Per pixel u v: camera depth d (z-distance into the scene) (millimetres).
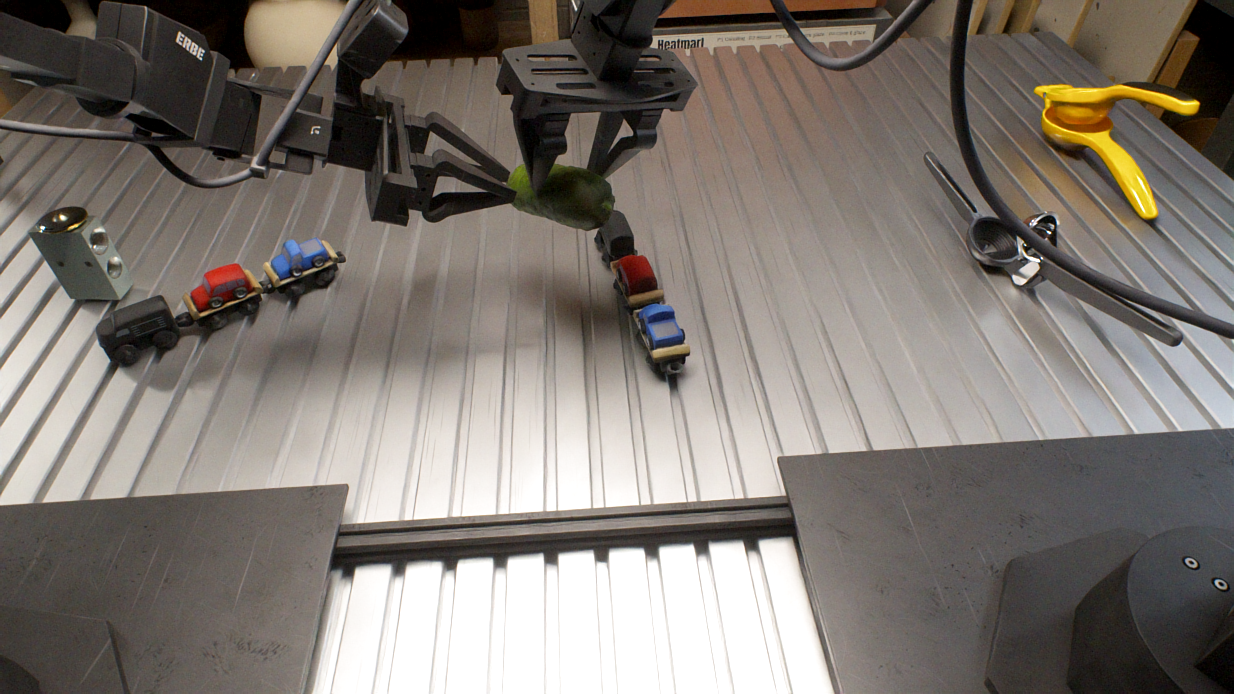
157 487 592
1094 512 528
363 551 531
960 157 936
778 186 881
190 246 820
